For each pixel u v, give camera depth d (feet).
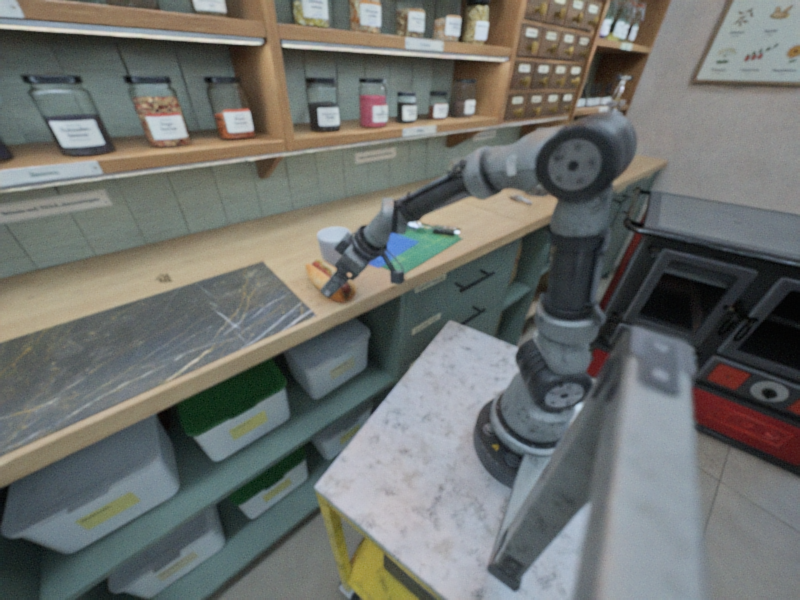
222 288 2.389
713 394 4.349
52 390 1.612
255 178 3.312
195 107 2.733
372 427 2.076
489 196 1.310
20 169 1.700
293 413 3.033
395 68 3.773
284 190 3.571
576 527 1.638
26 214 2.370
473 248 3.030
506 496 1.752
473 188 1.283
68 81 1.745
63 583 2.007
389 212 1.732
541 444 1.664
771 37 5.249
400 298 2.731
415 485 1.789
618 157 0.902
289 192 3.619
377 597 2.624
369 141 3.044
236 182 3.212
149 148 2.159
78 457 2.150
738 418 4.298
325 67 3.264
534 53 3.997
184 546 2.726
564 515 0.883
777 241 3.598
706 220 4.092
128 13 1.700
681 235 3.718
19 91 2.104
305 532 3.583
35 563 2.044
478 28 3.426
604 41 4.894
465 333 2.846
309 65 3.159
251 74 2.533
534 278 4.813
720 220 4.101
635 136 0.995
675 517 0.360
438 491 1.766
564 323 1.268
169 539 2.771
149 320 2.071
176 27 1.841
